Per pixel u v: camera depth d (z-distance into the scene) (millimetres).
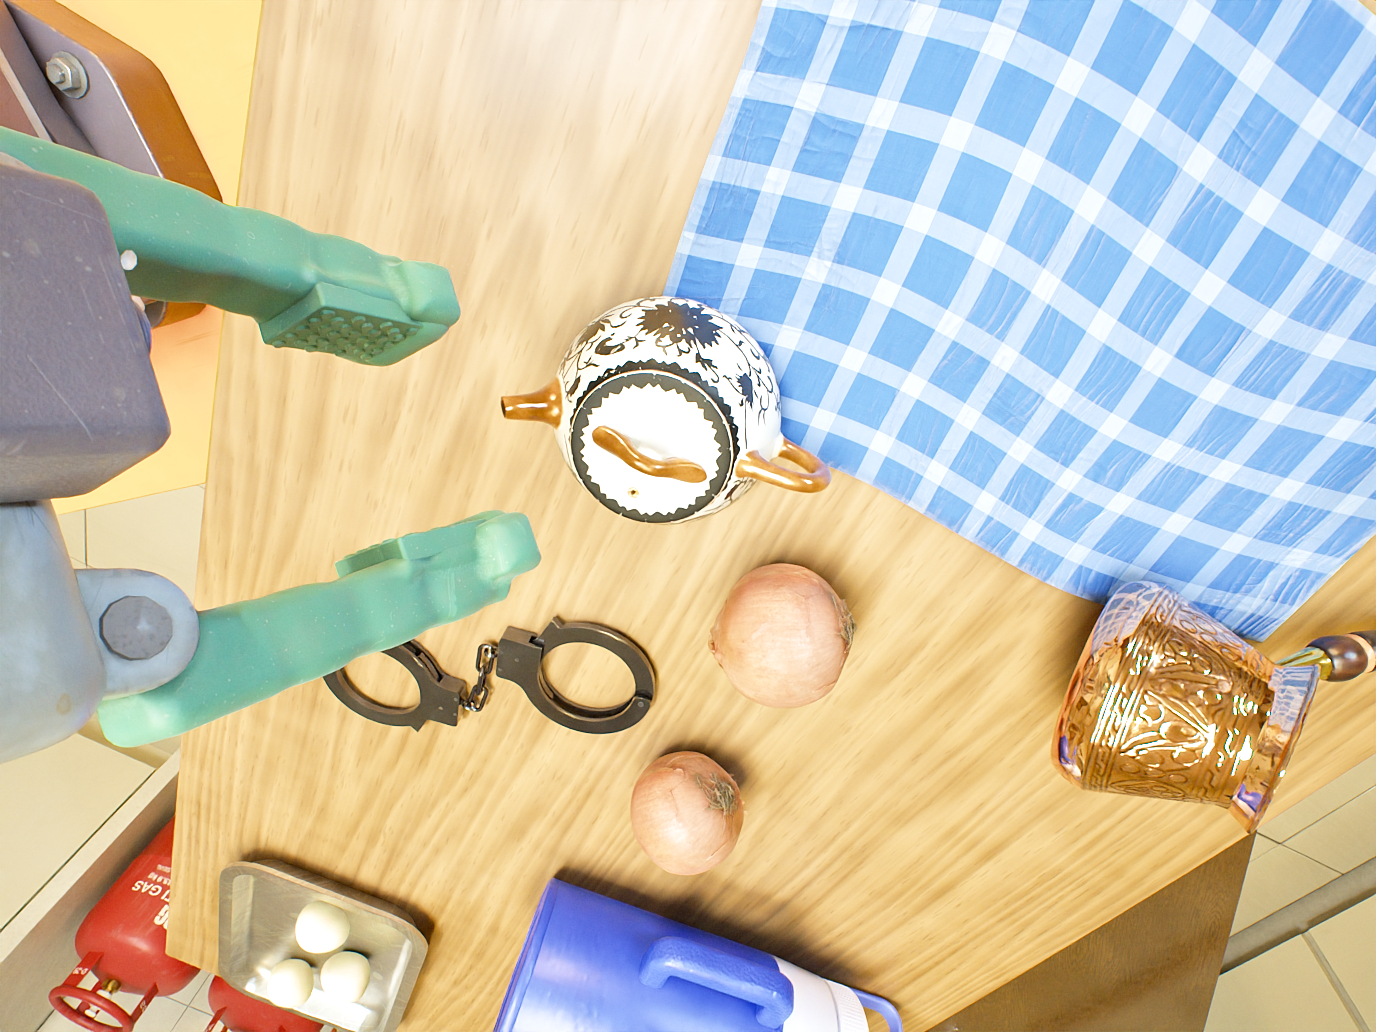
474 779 524
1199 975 1149
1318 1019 1467
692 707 453
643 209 306
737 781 483
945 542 367
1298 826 1530
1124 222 281
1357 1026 1403
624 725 452
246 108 462
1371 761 1412
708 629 419
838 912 543
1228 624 365
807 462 318
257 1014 1647
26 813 1689
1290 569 345
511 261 326
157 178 121
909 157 280
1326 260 272
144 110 441
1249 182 267
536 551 175
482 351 350
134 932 1624
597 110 289
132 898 1676
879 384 328
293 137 311
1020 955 539
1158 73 254
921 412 332
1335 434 310
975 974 560
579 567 409
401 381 365
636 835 431
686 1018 475
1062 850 472
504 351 349
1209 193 271
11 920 1531
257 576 451
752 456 299
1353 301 281
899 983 582
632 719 448
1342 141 255
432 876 601
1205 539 344
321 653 123
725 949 532
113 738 103
